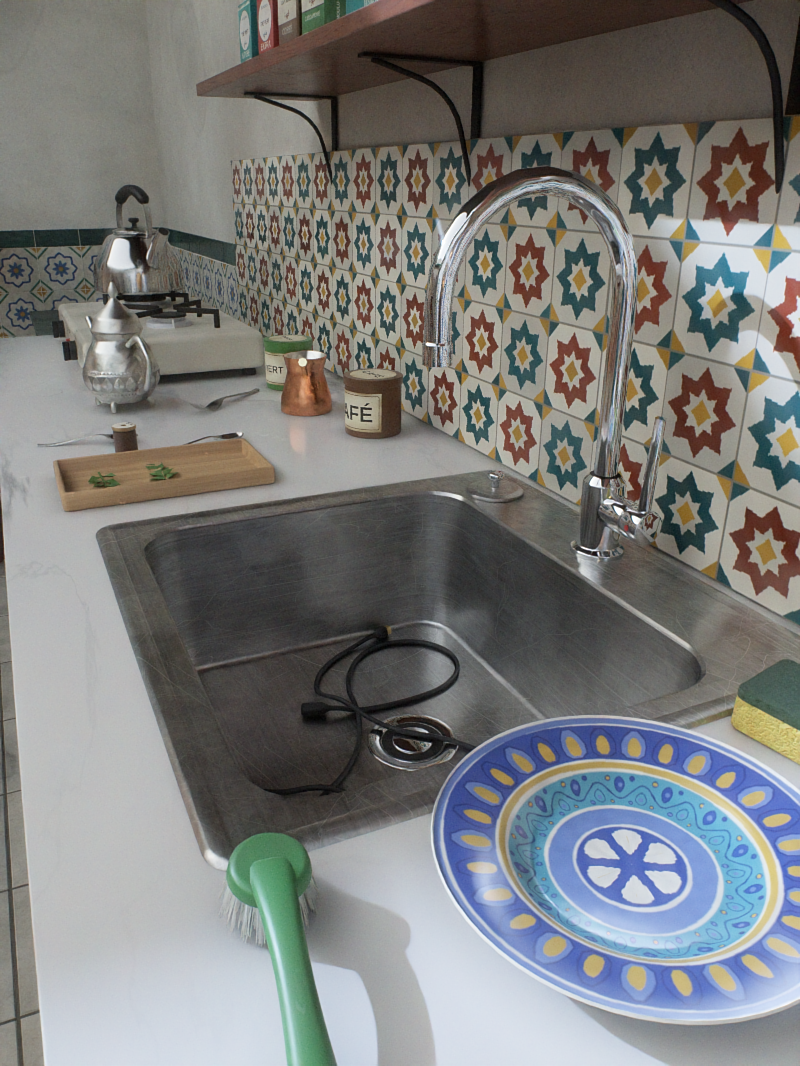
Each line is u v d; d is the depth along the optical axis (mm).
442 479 1043
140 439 1206
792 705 542
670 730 529
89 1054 351
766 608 738
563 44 877
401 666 963
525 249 982
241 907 408
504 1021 369
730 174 695
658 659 705
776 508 707
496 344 1074
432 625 1050
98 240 2958
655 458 742
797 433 676
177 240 2832
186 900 431
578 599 800
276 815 487
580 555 829
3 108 2695
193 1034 361
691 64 726
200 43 2197
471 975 391
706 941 401
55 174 2829
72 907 425
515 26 786
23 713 581
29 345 1901
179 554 901
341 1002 377
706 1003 351
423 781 517
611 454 795
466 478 1051
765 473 712
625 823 478
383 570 1016
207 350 1544
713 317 737
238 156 2033
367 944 407
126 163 2909
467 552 987
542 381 994
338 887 440
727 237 709
